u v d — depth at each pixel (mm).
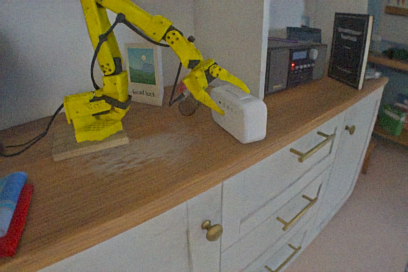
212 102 428
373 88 815
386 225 1154
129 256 308
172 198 305
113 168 348
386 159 1776
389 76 1984
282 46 615
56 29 482
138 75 578
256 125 396
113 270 307
